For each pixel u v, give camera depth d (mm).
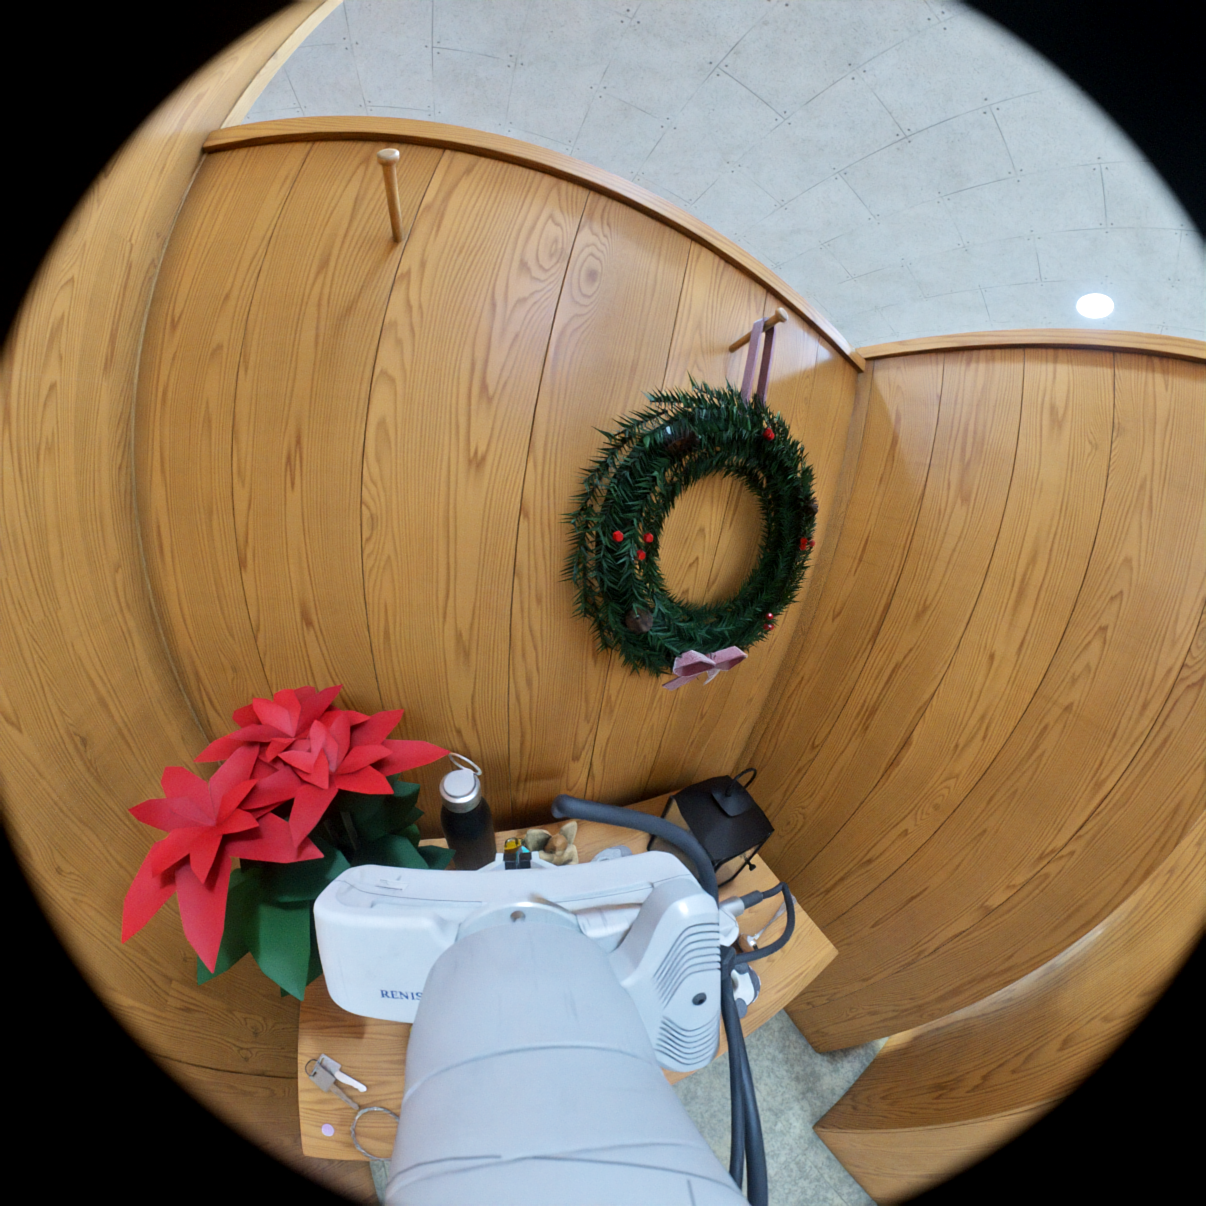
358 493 255
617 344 311
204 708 209
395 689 337
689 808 404
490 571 346
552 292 261
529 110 431
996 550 311
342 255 155
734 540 486
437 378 251
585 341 297
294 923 85
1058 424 201
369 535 273
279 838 98
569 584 394
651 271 288
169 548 154
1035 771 216
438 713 373
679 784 690
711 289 324
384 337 212
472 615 353
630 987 59
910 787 390
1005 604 297
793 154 502
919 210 493
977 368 295
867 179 482
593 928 92
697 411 296
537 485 336
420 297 211
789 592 446
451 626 346
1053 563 232
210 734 217
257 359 156
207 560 185
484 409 283
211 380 135
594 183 210
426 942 67
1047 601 240
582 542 328
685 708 581
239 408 163
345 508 253
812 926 335
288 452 206
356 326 195
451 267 210
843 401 494
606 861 155
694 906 78
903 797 397
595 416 334
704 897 82
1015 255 391
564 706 457
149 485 123
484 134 139
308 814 118
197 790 82
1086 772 149
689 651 382
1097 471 162
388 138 104
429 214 173
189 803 72
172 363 99
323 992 122
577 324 286
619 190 221
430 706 365
